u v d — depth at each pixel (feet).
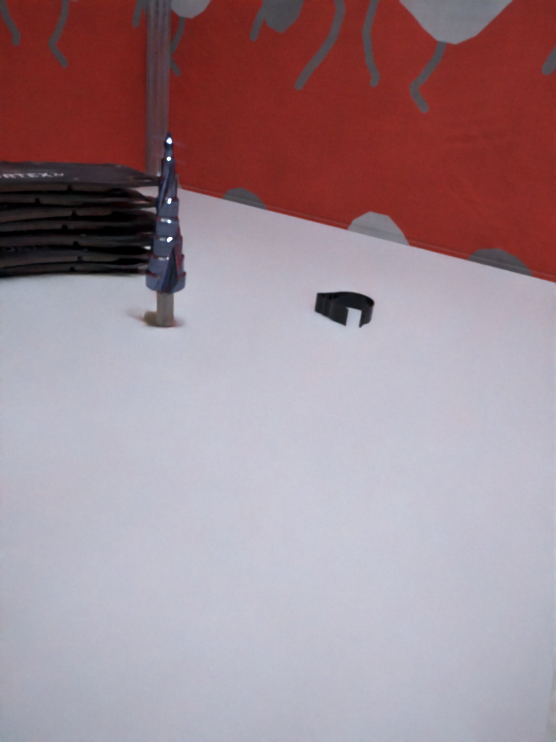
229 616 0.621
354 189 2.081
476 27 1.717
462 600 0.674
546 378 1.223
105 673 0.549
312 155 2.116
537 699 0.573
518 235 1.860
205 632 0.600
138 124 2.326
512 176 1.809
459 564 0.724
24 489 0.757
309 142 2.104
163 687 0.543
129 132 2.300
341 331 1.322
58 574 0.644
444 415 1.042
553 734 0.540
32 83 1.879
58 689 0.530
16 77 1.826
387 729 0.531
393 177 1.996
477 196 1.881
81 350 1.108
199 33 2.171
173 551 0.693
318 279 1.621
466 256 1.965
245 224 2.059
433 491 0.847
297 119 2.097
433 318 1.456
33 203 1.389
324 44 1.957
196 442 0.890
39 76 1.892
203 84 2.237
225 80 2.185
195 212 2.132
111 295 1.360
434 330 1.388
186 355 1.137
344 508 0.794
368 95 1.943
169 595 0.636
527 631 0.645
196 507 0.764
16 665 0.545
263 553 0.706
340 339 1.282
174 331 1.226
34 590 0.622
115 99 2.188
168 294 1.203
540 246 1.838
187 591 0.644
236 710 0.532
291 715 0.533
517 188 1.814
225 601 0.637
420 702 0.558
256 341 1.227
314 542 0.731
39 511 0.725
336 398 1.054
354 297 1.439
